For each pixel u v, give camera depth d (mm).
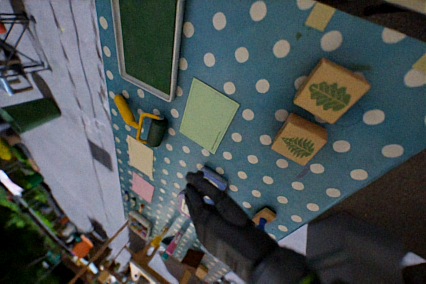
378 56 207
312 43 229
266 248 152
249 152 366
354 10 686
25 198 13297
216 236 169
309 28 222
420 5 175
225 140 380
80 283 11785
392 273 91
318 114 233
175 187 582
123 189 812
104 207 3948
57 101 2310
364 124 247
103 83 1660
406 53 195
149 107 439
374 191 1005
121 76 402
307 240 1259
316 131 257
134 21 322
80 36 1478
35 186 5720
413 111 217
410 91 209
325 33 218
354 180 294
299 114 281
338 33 212
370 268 924
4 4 1750
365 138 256
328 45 222
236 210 177
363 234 101
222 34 274
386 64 207
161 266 4296
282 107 288
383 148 252
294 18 224
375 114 236
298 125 255
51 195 6636
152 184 648
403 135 233
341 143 274
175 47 302
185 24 292
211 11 264
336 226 1115
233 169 413
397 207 991
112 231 4859
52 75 2025
